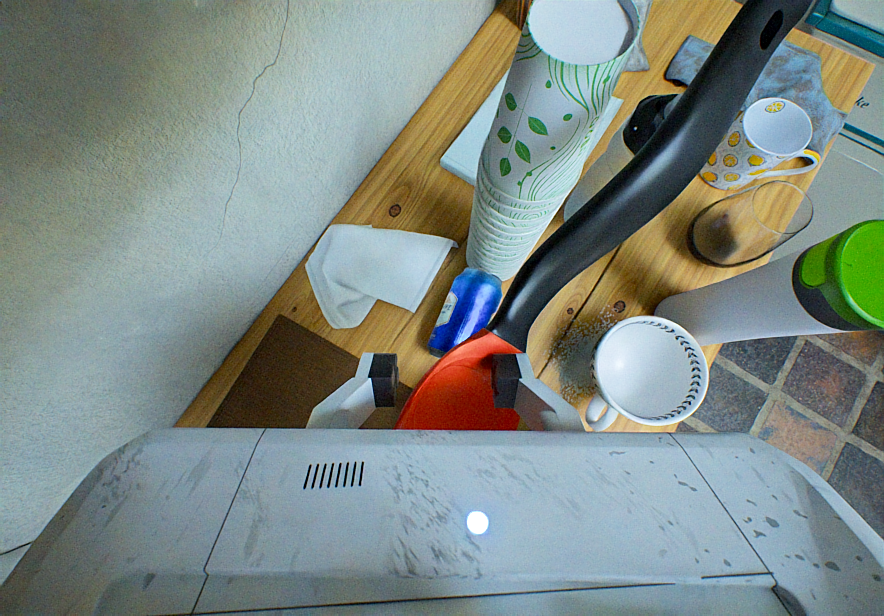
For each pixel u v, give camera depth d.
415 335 0.479
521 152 0.222
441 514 0.085
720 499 0.087
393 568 0.076
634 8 0.167
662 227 0.494
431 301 0.486
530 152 0.219
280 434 0.105
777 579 0.074
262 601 0.074
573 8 0.174
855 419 1.234
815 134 0.476
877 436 1.219
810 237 1.061
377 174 0.525
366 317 0.486
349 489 0.091
